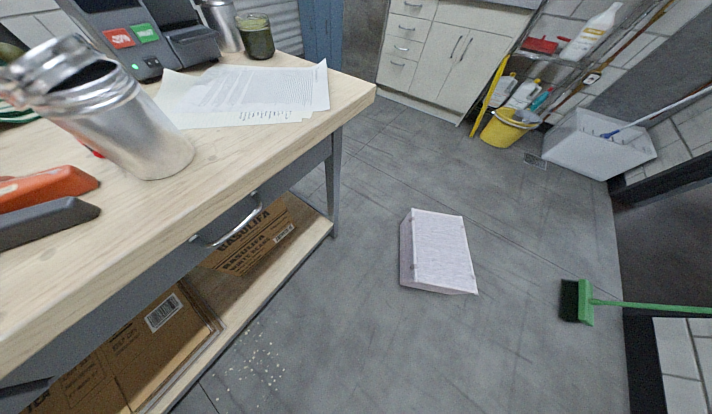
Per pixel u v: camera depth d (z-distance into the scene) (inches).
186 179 8.31
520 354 32.32
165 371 19.93
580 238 45.93
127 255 6.42
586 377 30.54
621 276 40.60
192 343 21.46
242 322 26.26
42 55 4.54
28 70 4.47
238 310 27.10
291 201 38.68
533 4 42.12
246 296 28.21
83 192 7.55
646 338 31.51
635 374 30.10
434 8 53.79
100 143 6.24
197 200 7.67
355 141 65.93
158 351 20.90
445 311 36.07
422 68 66.27
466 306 36.65
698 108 46.09
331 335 33.40
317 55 94.80
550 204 51.95
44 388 8.34
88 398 18.39
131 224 6.94
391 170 58.08
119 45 11.24
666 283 39.81
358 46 73.55
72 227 6.79
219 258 22.11
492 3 46.57
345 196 51.74
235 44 17.02
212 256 20.73
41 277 5.75
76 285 5.69
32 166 8.50
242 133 10.35
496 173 58.56
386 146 64.79
